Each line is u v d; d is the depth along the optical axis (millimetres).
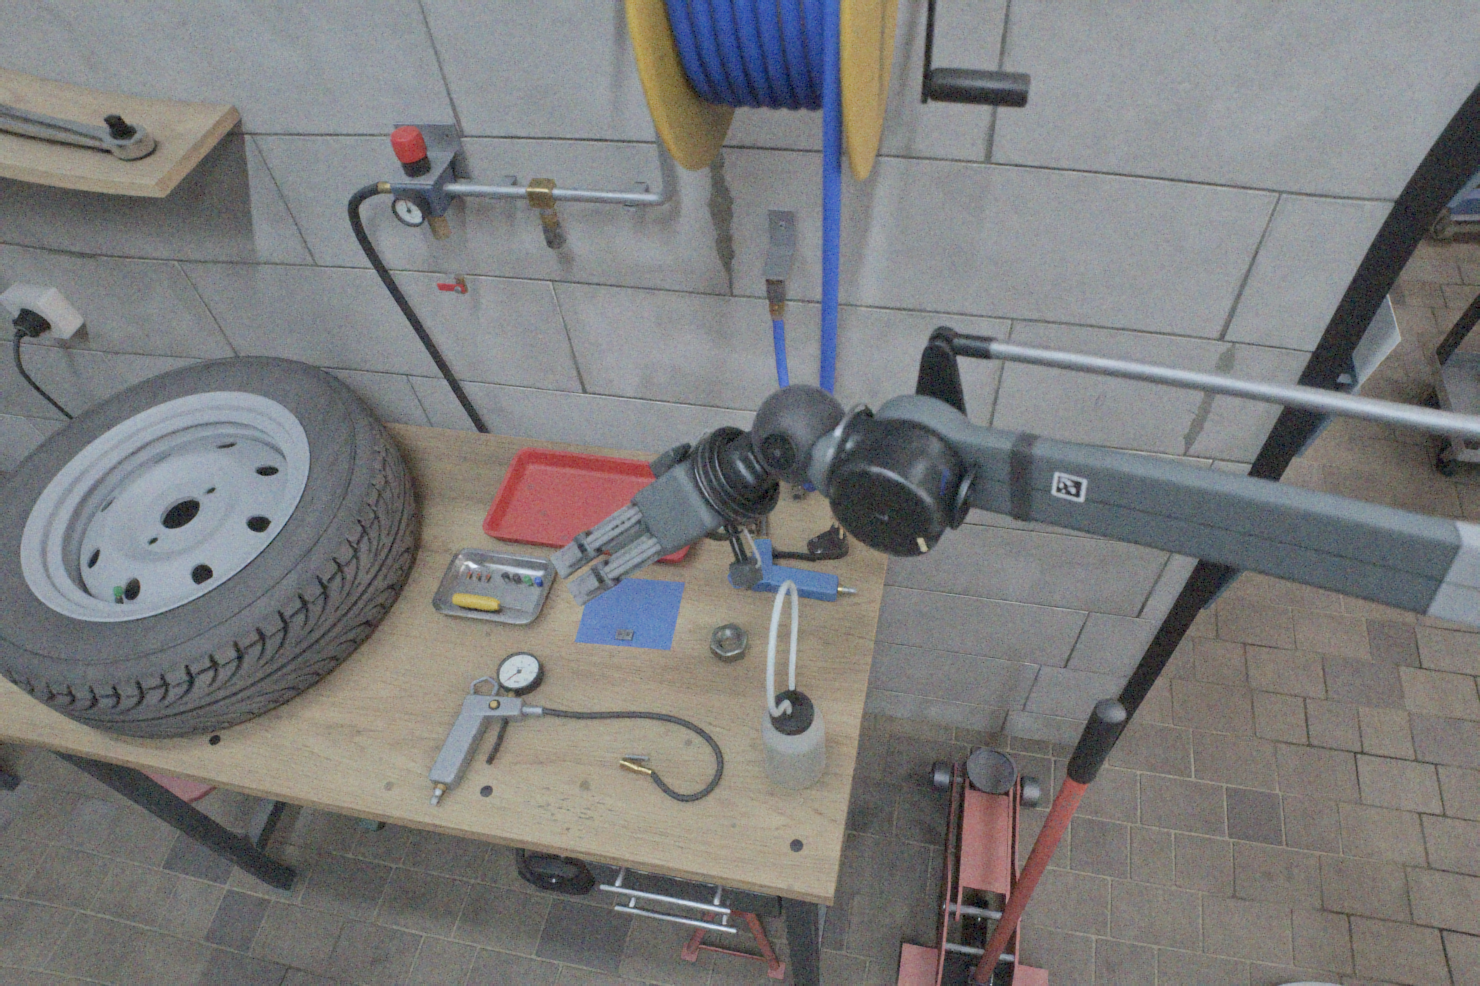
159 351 1479
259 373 1270
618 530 869
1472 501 2300
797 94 636
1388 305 1046
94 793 2074
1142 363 640
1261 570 646
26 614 1065
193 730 1120
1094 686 1780
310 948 1855
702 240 1102
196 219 1222
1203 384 621
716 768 1091
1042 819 1915
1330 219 913
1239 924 1773
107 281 1359
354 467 1163
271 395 1254
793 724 959
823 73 594
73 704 1048
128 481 1232
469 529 1317
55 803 2065
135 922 1901
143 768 1164
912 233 1038
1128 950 1762
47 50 1063
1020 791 1911
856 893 1854
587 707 1147
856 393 1261
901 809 1944
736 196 1044
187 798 2033
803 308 1157
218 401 1264
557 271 1186
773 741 984
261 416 1258
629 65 934
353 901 1906
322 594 1100
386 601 1212
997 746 2010
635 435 1427
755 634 1191
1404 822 1858
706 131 717
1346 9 768
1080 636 1644
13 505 1166
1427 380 2544
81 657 1024
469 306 1268
